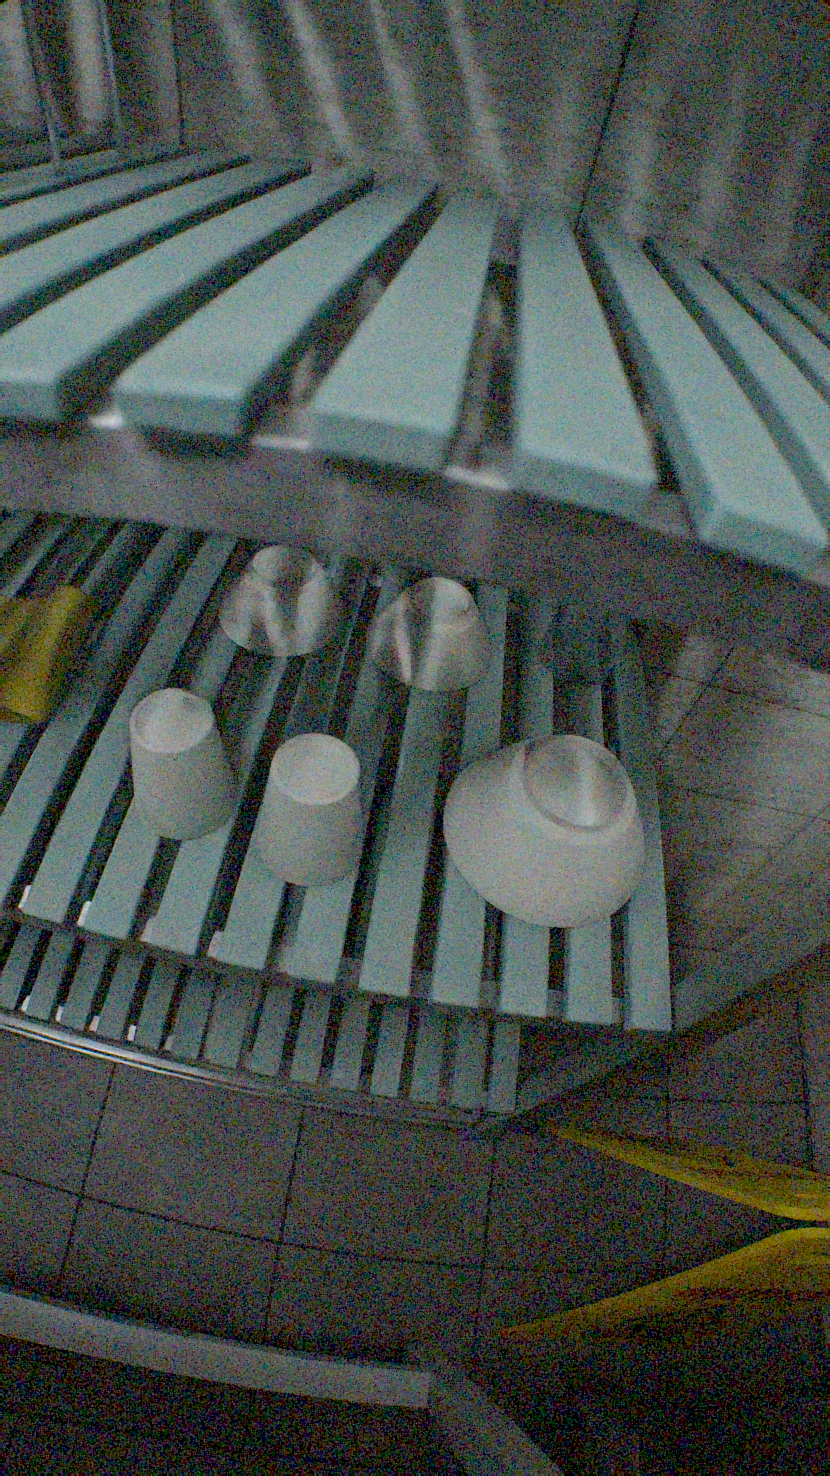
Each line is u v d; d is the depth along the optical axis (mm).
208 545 651
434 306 188
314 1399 726
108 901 429
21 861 433
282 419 154
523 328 192
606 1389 777
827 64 313
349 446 142
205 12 327
